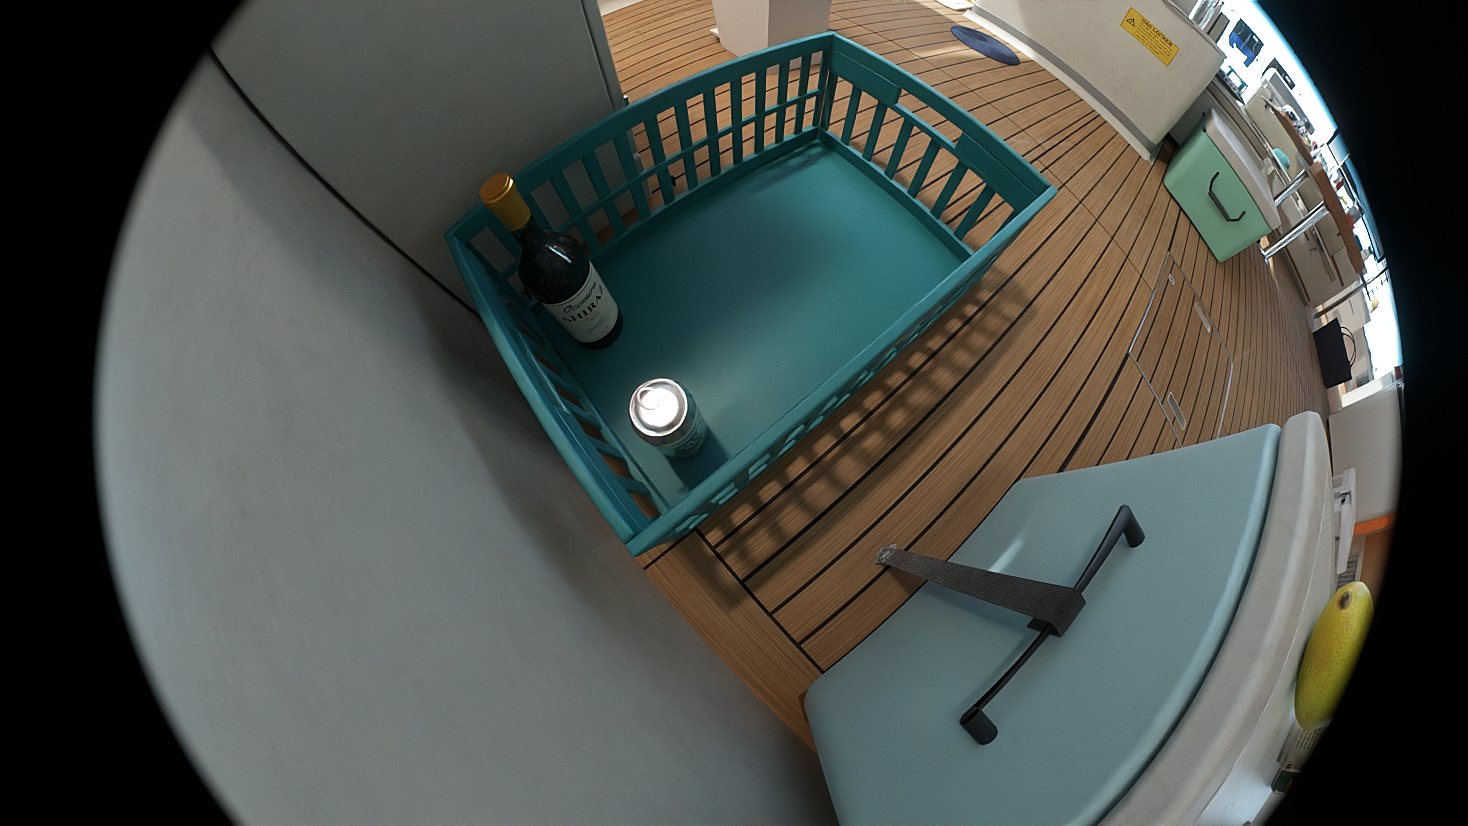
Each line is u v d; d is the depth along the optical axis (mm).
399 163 266
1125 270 607
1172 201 690
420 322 332
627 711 224
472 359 427
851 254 578
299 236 154
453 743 97
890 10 828
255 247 100
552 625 234
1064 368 554
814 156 625
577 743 160
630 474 483
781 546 502
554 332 552
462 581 183
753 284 566
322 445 129
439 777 77
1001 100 718
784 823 225
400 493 177
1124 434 530
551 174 376
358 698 72
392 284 303
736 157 570
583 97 372
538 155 403
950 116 395
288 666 51
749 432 521
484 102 288
